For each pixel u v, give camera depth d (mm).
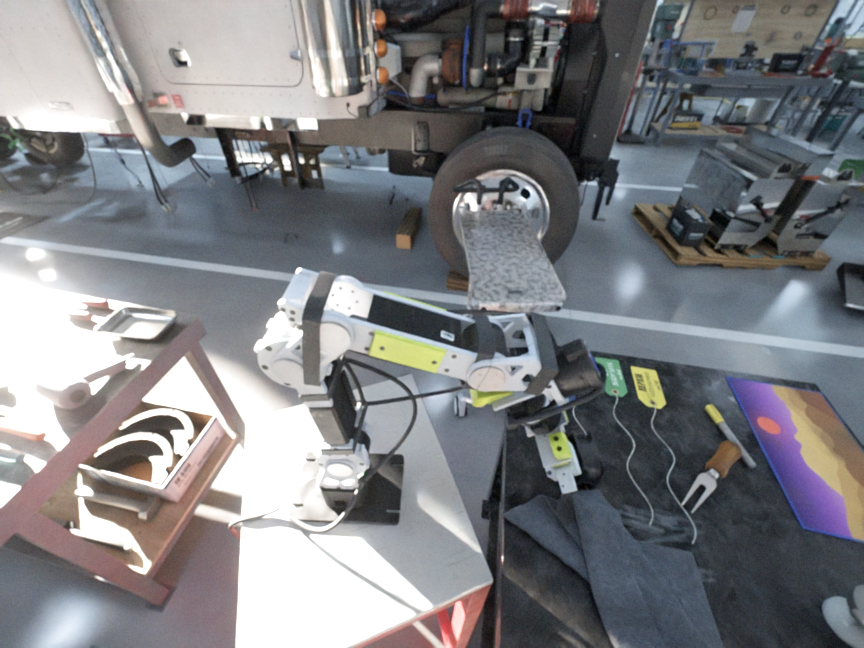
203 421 1689
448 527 633
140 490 1476
